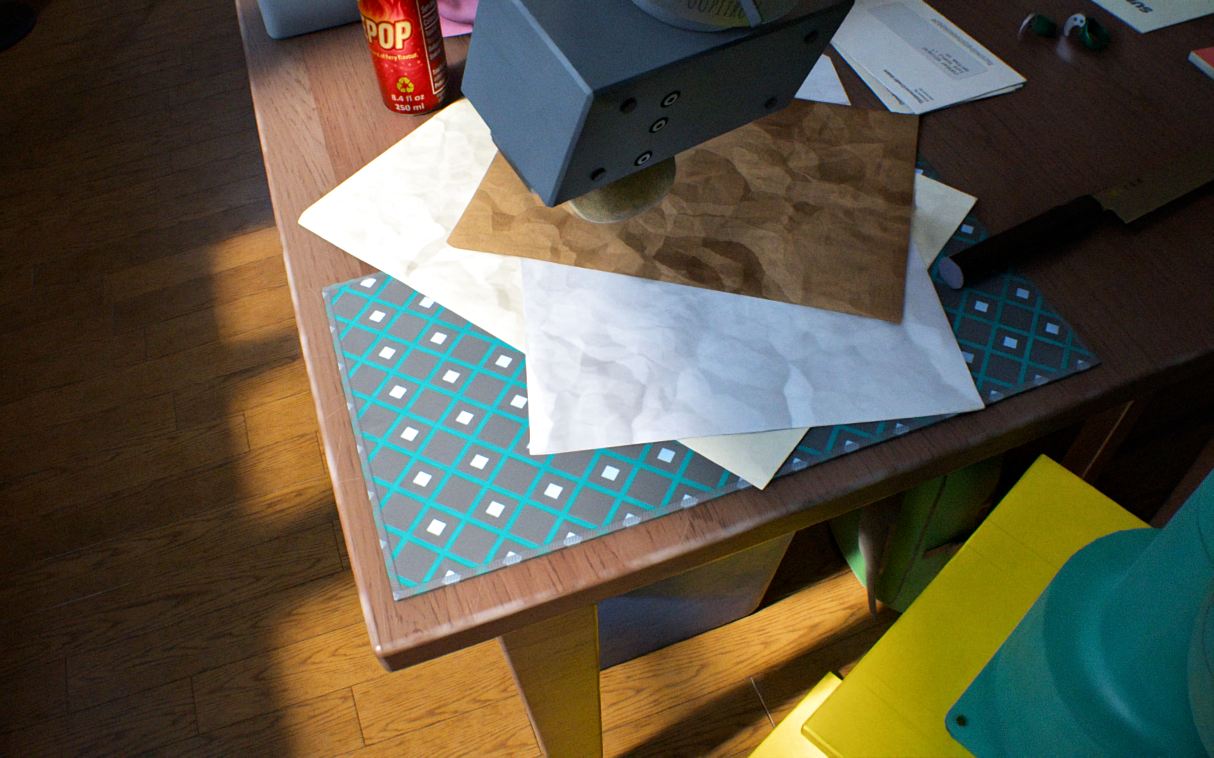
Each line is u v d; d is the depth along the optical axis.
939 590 0.478
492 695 1.164
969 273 0.550
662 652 1.195
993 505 1.119
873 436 0.497
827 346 0.534
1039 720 0.386
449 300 0.564
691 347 0.536
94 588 1.262
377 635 0.436
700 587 1.060
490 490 0.482
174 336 1.560
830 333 0.540
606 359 0.531
